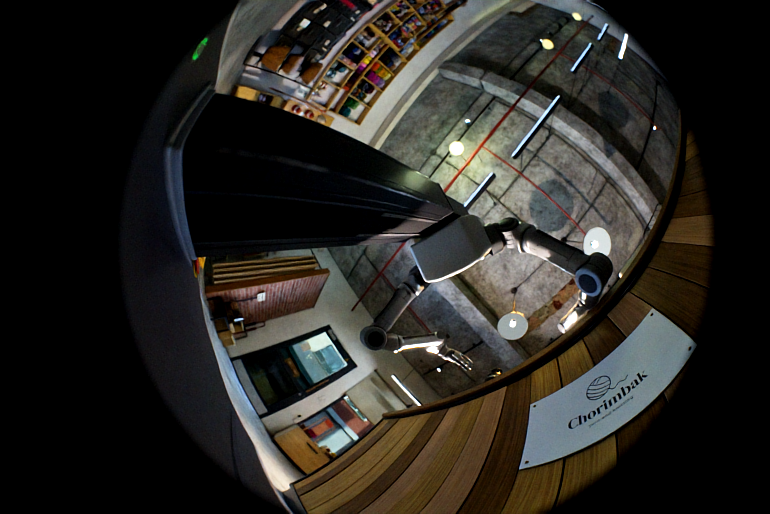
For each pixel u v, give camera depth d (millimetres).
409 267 3680
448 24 1819
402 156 3639
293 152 156
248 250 236
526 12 1300
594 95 1426
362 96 2569
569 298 2152
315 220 274
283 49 852
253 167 123
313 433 1396
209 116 66
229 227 164
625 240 1582
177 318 58
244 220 174
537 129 1514
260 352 2008
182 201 77
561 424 148
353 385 2657
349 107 2651
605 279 301
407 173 401
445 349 825
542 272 2413
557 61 1608
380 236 501
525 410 275
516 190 2567
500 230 665
